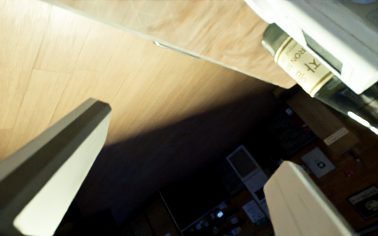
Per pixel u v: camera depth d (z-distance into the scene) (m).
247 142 4.914
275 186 0.098
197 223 5.955
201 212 5.758
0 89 0.899
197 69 1.600
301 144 4.577
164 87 1.549
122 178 2.576
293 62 0.260
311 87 0.254
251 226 5.305
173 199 4.385
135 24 0.166
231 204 5.609
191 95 1.873
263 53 0.331
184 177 4.719
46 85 1.001
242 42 0.273
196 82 1.743
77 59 0.982
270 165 4.841
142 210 4.593
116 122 1.563
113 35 0.987
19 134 1.148
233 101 2.586
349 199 4.082
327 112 3.193
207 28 0.216
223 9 0.207
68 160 0.051
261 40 0.296
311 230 0.072
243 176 5.087
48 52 0.884
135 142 1.996
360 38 0.108
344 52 0.115
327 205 0.073
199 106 2.151
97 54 1.020
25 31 0.780
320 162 4.238
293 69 0.265
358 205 4.002
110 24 0.156
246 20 0.241
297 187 0.085
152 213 4.398
